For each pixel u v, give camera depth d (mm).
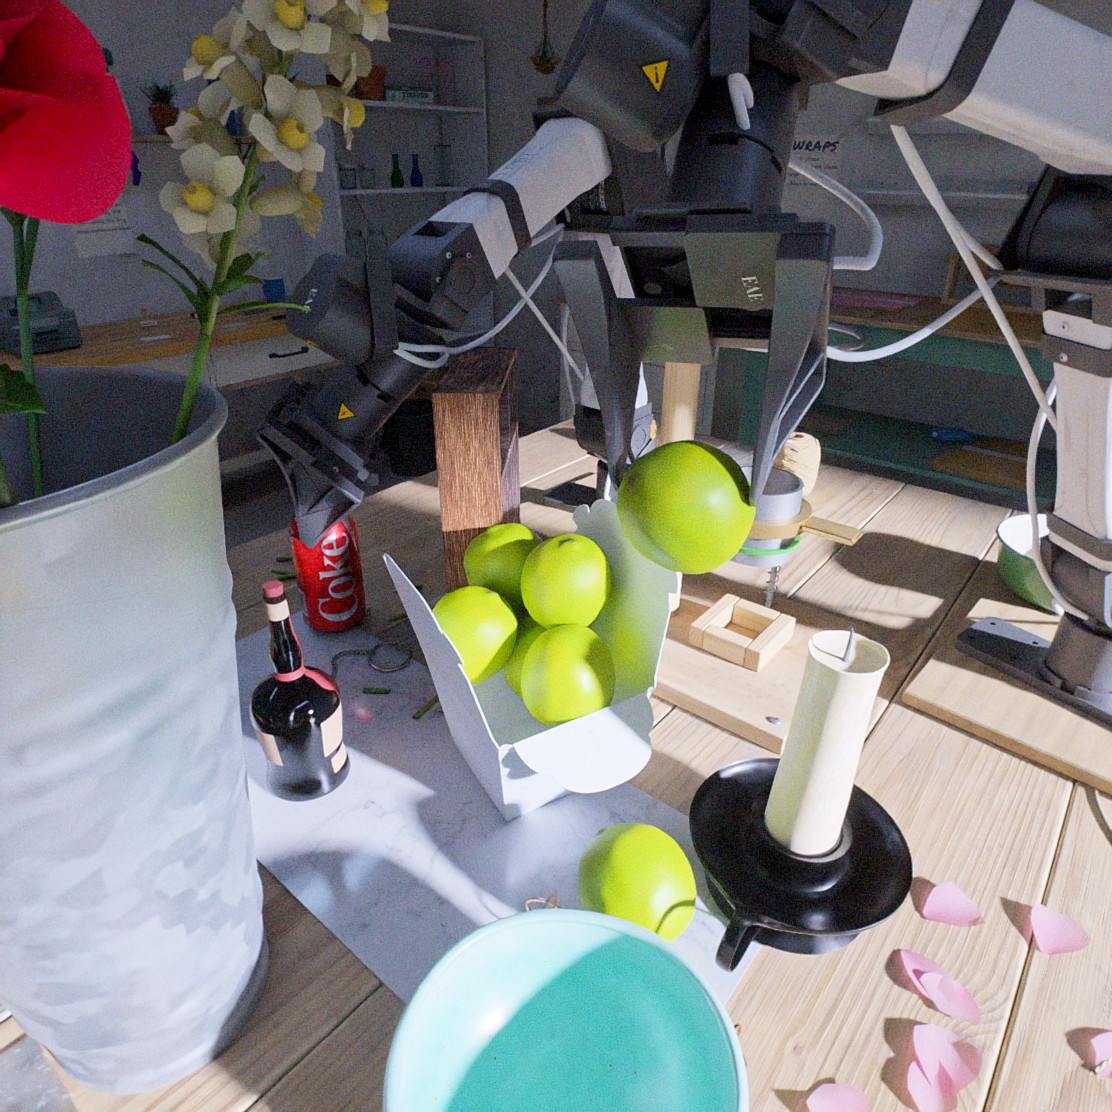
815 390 371
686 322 367
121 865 284
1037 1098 361
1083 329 460
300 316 550
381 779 554
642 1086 350
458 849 497
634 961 372
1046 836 507
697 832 460
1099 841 503
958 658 671
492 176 645
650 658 510
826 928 404
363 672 670
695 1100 329
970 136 2388
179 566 263
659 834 430
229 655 317
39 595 217
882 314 2301
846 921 410
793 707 604
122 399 344
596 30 320
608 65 328
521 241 646
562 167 658
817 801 414
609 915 375
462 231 590
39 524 209
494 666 518
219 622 299
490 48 3425
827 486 1064
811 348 353
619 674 545
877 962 427
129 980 316
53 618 224
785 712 598
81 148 134
